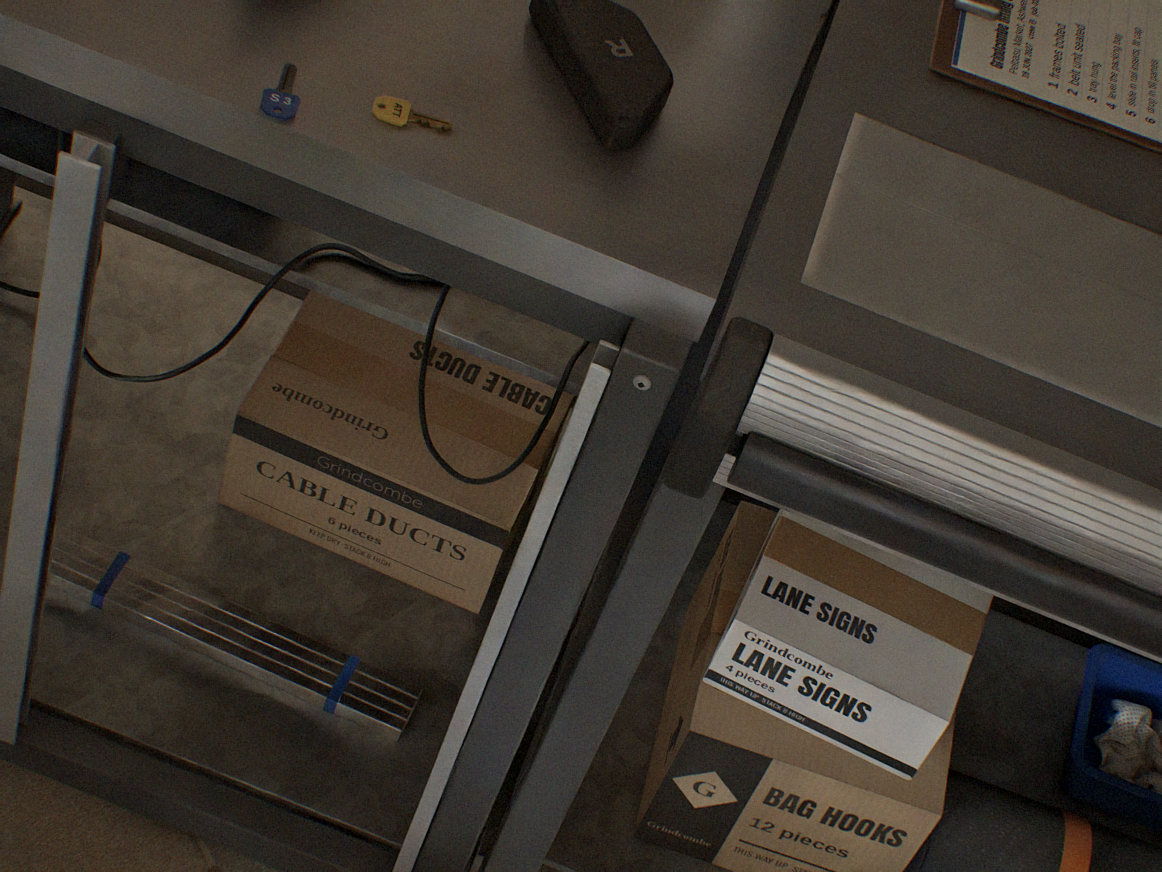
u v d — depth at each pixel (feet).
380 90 4.965
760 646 6.321
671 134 5.123
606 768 6.918
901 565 6.559
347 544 7.102
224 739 6.634
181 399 7.359
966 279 5.083
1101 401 4.956
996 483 4.711
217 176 4.987
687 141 5.123
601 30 5.138
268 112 4.823
